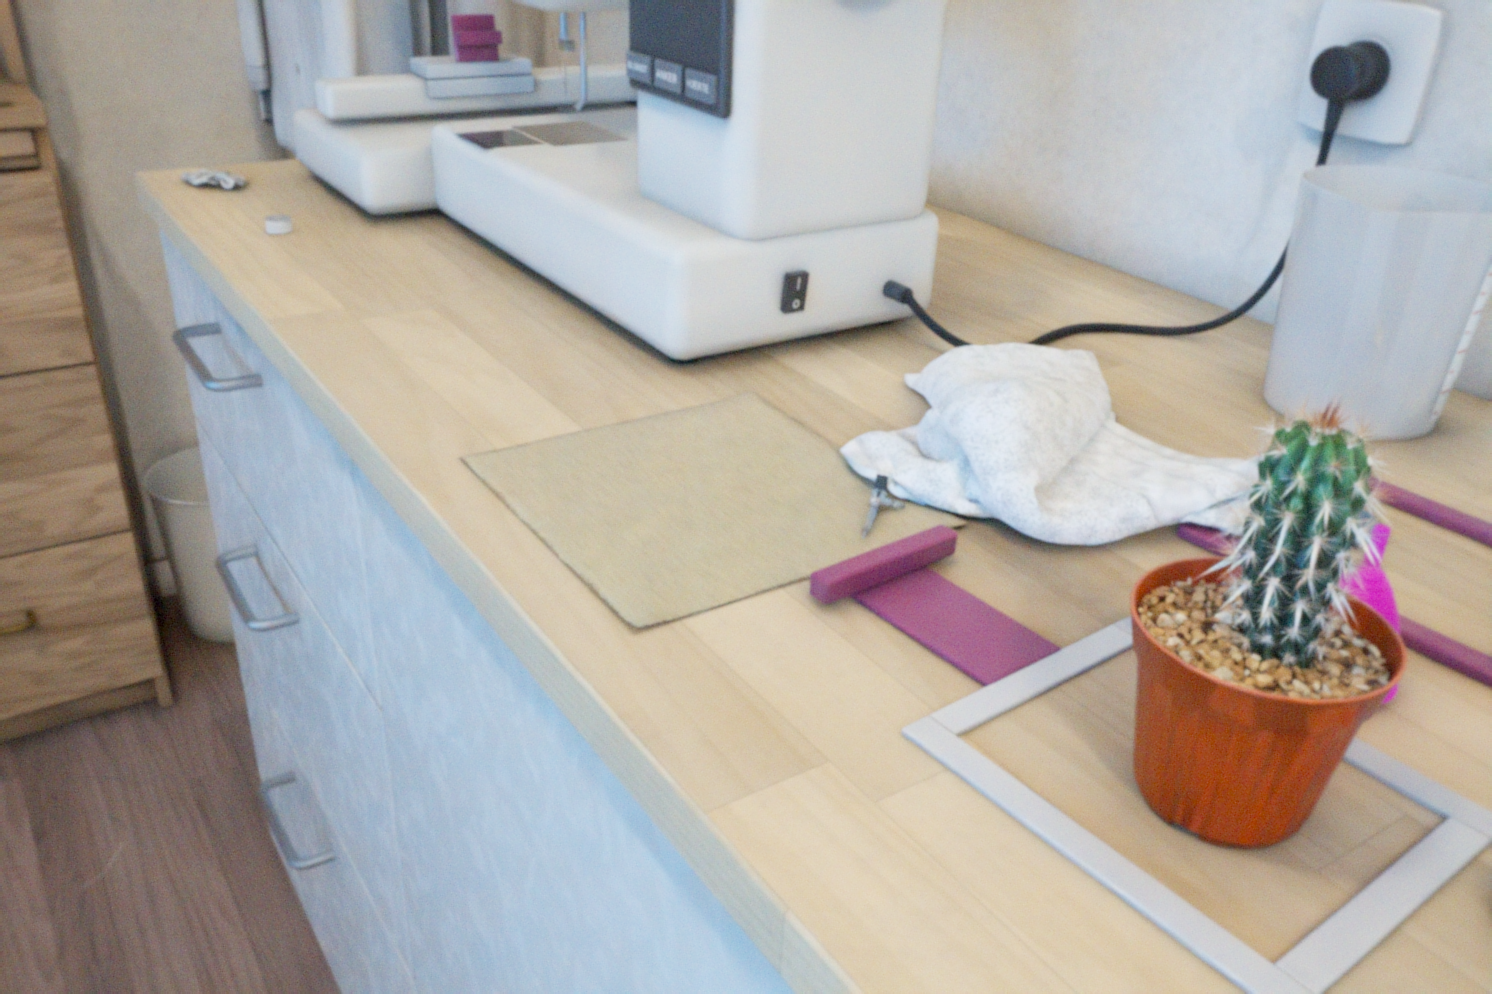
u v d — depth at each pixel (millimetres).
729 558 562
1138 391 769
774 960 390
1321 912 386
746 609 525
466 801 704
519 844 636
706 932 460
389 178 1001
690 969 481
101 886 1551
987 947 367
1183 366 812
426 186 1021
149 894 1543
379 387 719
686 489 621
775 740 448
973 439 578
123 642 1775
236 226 998
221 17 1836
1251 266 906
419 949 910
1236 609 430
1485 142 753
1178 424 725
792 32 696
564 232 829
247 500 1100
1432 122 776
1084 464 618
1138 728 419
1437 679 503
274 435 927
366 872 1020
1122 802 427
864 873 391
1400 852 411
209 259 922
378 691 832
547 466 636
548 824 589
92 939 1477
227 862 1596
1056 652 502
